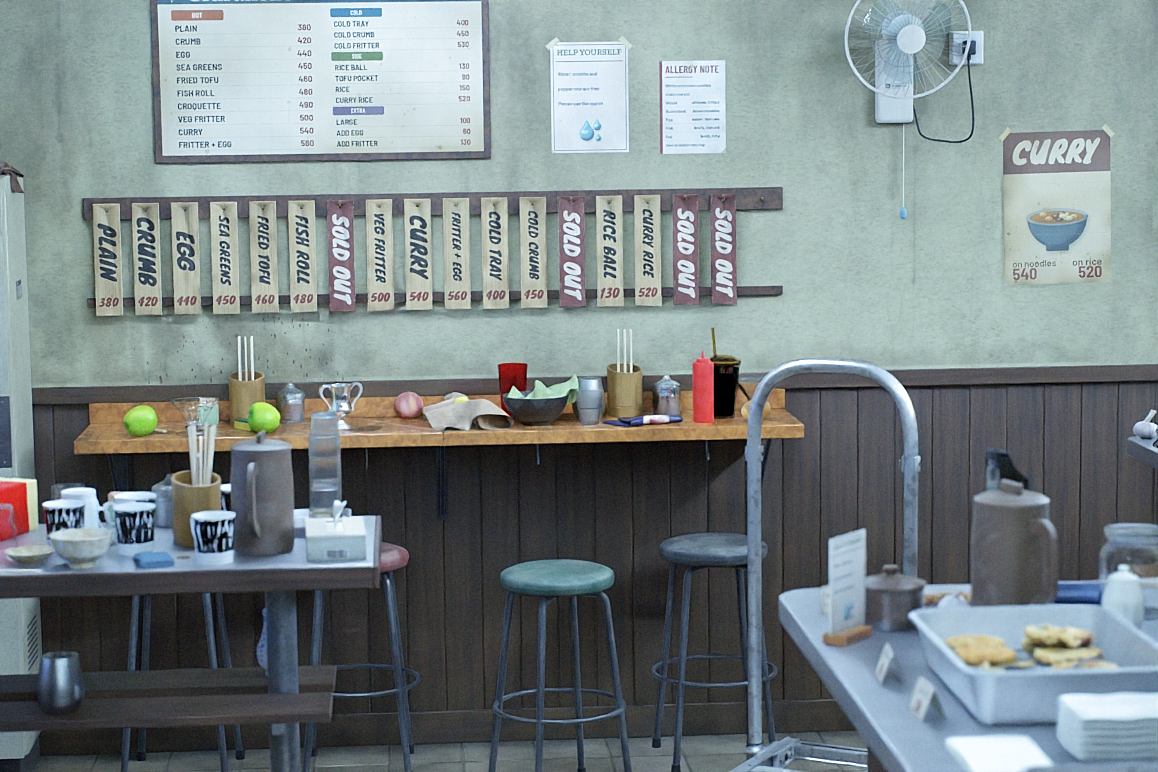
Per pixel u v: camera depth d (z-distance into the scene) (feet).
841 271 21.875
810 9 21.573
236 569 14.873
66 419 21.551
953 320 22.000
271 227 21.389
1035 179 21.889
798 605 12.999
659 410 21.559
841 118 21.709
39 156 21.262
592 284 21.733
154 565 14.918
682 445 21.964
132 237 21.402
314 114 21.335
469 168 21.533
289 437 20.587
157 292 21.373
